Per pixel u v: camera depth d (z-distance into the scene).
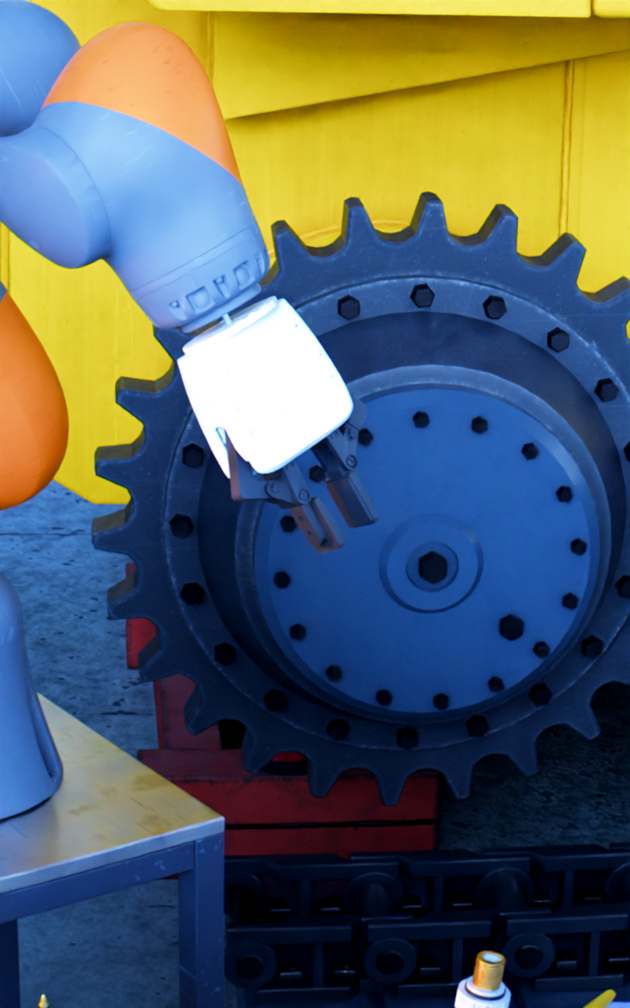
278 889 3.667
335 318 3.222
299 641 3.118
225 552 3.165
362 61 3.488
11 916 2.043
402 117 3.633
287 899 3.634
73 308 3.601
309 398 1.678
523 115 3.662
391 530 3.107
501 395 3.156
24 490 2.141
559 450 3.142
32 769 2.181
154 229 1.622
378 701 3.133
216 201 1.638
